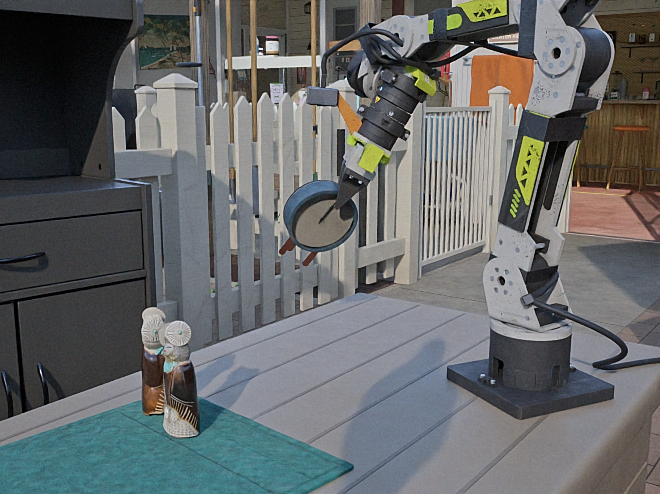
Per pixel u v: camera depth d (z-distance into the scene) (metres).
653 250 4.678
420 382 0.924
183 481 0.677
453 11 0.884
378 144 1.005
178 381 0.747
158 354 0.803
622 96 8.555
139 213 1.620
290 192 2.952
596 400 0.860
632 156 8.293
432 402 0.864
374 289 3.705
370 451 0.743
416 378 0.936
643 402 0.884
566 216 5.287
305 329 1.137
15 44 1.741
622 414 0.835
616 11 10.031
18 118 1.771
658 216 6.045
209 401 0.856
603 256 4.496
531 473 0.700
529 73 5.179
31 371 1.506
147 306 1.665
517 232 0.854
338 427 0.797
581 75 0.784
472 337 1.100
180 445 0.746
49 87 1.810
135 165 2.345
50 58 1.801
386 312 1.228
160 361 0.802
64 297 1.531
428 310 1.240
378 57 0.992
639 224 5.655
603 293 3.637
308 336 1.103
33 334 1.498
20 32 1.745
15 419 0.816
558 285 0.888
